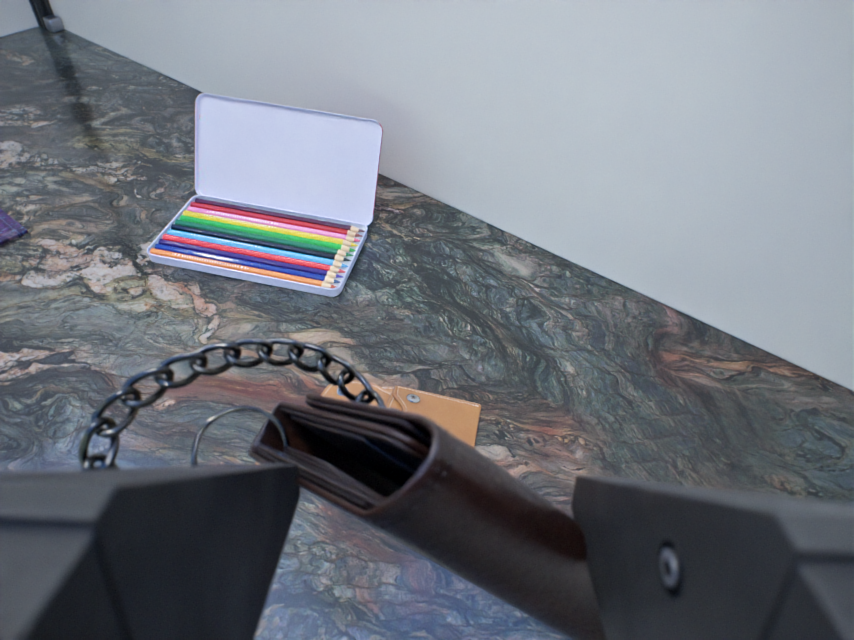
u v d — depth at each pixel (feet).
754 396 1.496
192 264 1.694
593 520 0.435
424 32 1.679
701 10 1.245
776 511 0.211
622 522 0.370
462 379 1.484
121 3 2.476
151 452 1.295
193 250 1.729
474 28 1.580
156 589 0.246
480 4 1.531
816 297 1.444
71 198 1.925
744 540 0.226
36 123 2.243
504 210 1.877
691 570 0.270
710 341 1.623
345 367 0.665
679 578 0.282
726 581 0.238
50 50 2.701
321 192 1.871
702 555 0.260
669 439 1.391
